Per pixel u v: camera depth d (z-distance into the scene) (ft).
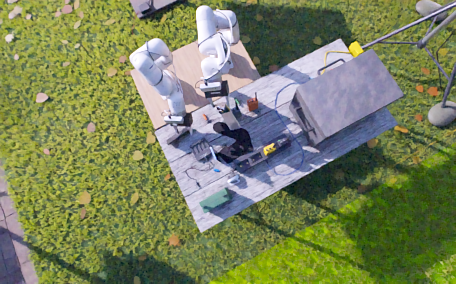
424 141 6.866
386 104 3.520
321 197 6.597
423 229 6.299
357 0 7.772
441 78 7.180
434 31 5.900
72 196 6.688
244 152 4.355
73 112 7.111
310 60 4.708
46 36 7.694
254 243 6.384
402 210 6.475
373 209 6.426
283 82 4.624
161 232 6.469
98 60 7.400
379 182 6.655
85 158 6.896
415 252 6.177
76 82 7.306
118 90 7.273
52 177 6.800
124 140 6.986
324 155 4.336
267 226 6.465
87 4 7.832
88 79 7.241
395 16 7.591
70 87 7.253
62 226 6.533
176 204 6.610
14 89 7.333
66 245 6.381
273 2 7.818
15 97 7.294
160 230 6.479
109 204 6.632
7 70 7.475
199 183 4.266
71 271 6.229
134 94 7.220
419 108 6.966
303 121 4.075
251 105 4.219
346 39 7.448
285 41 7.473
